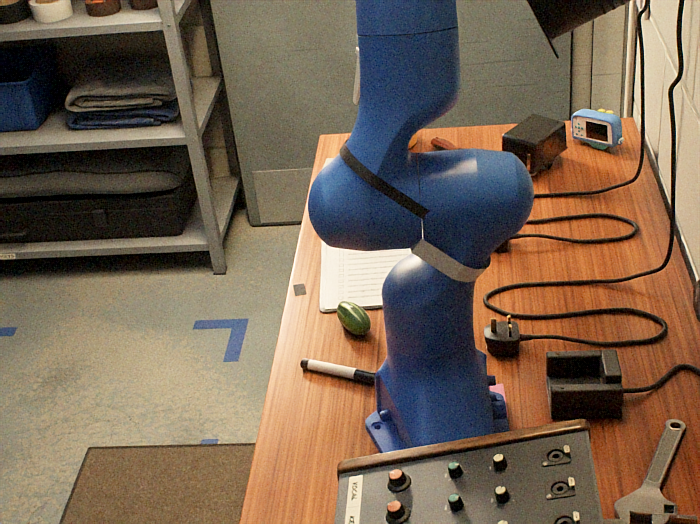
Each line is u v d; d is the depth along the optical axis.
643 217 1.746
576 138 1.977
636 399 1.379
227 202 3.521
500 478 1.130
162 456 2.683
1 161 3.329
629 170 1.881
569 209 1.790
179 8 2.974
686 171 1.639
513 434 1.171
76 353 3.097
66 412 2.875
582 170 1.897
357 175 1.154
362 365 1.494
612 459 1.293
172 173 3.274
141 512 2.526
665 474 1.256
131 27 2.920
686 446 1.299
